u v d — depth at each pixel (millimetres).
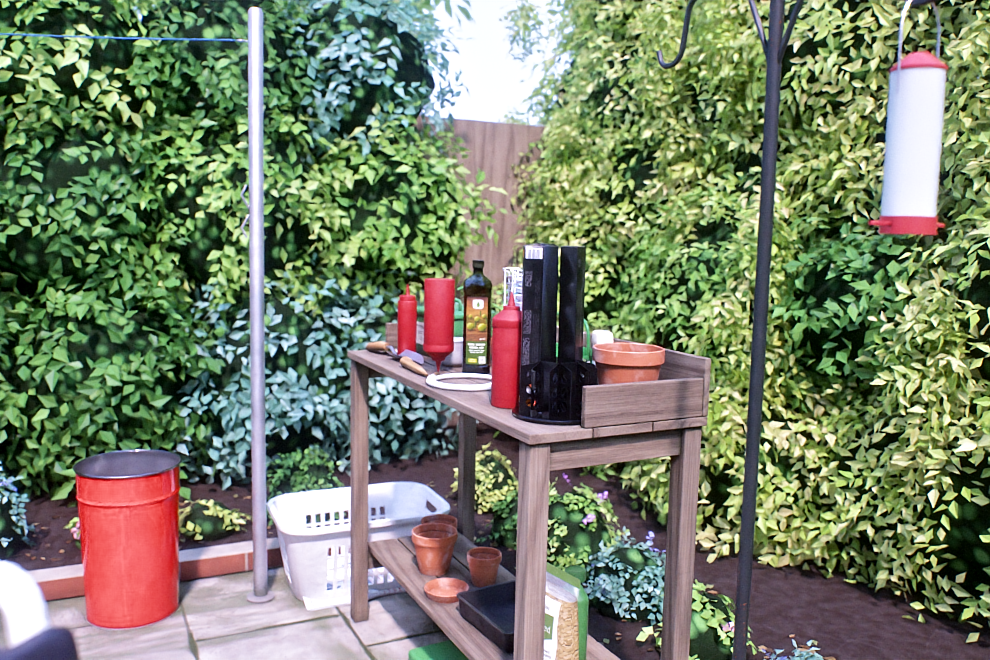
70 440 3292
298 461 3329
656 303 3570
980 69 2565
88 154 3418
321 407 3660
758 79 3437
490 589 2155
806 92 3176
